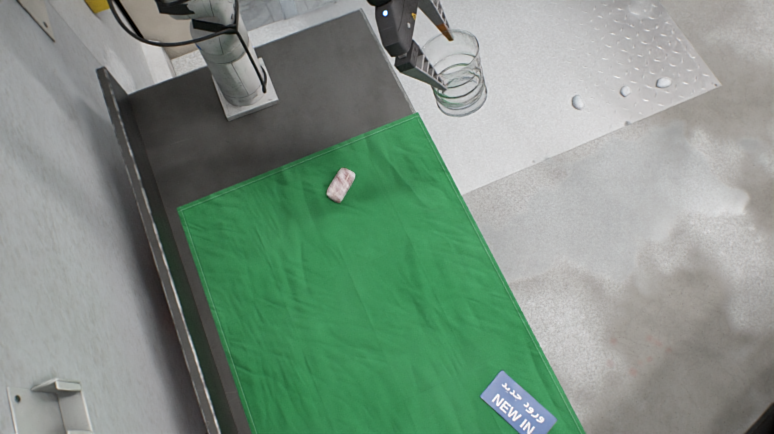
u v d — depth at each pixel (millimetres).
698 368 1852
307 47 1223
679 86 2200
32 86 941
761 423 1737
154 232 983
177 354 1099
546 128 2150
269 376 995
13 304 632
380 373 993
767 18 2300
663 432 1789
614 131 2144
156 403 905
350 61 1209
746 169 2082
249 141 1150
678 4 2331
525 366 992
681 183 2068
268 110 1173
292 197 1107
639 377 1846
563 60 2249
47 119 946
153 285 1128
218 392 947
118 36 1787
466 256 1060
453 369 992
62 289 756
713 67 2228
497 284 1041
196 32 978
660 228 2013
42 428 586
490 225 2029
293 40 1230
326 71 1202
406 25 689
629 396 1827
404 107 1169
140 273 1082
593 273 1964
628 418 1805
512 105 2186
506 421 962
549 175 2089
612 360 1865
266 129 1158
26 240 717
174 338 1120
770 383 1832
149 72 2062
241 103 1148
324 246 1072
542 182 2080
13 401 559
